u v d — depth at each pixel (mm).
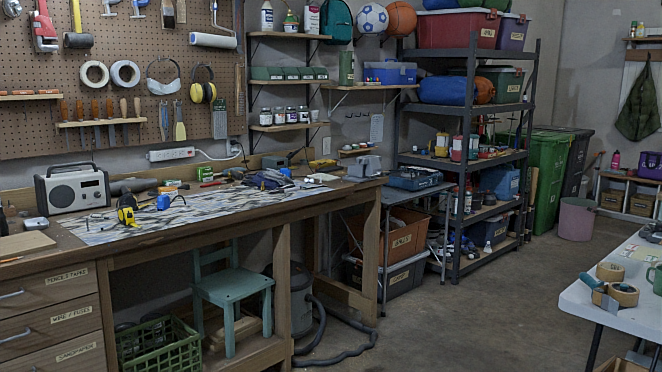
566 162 4730
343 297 3000
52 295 1581
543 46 5278
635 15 5008
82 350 1682
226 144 2688
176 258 2597
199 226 1891
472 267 3643
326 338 2799
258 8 2681
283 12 2802
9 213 1893
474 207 3655
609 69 5261
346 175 2597
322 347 2709
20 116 1937
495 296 3338
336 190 2398
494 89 3533
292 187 2395
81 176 1954
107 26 2107
